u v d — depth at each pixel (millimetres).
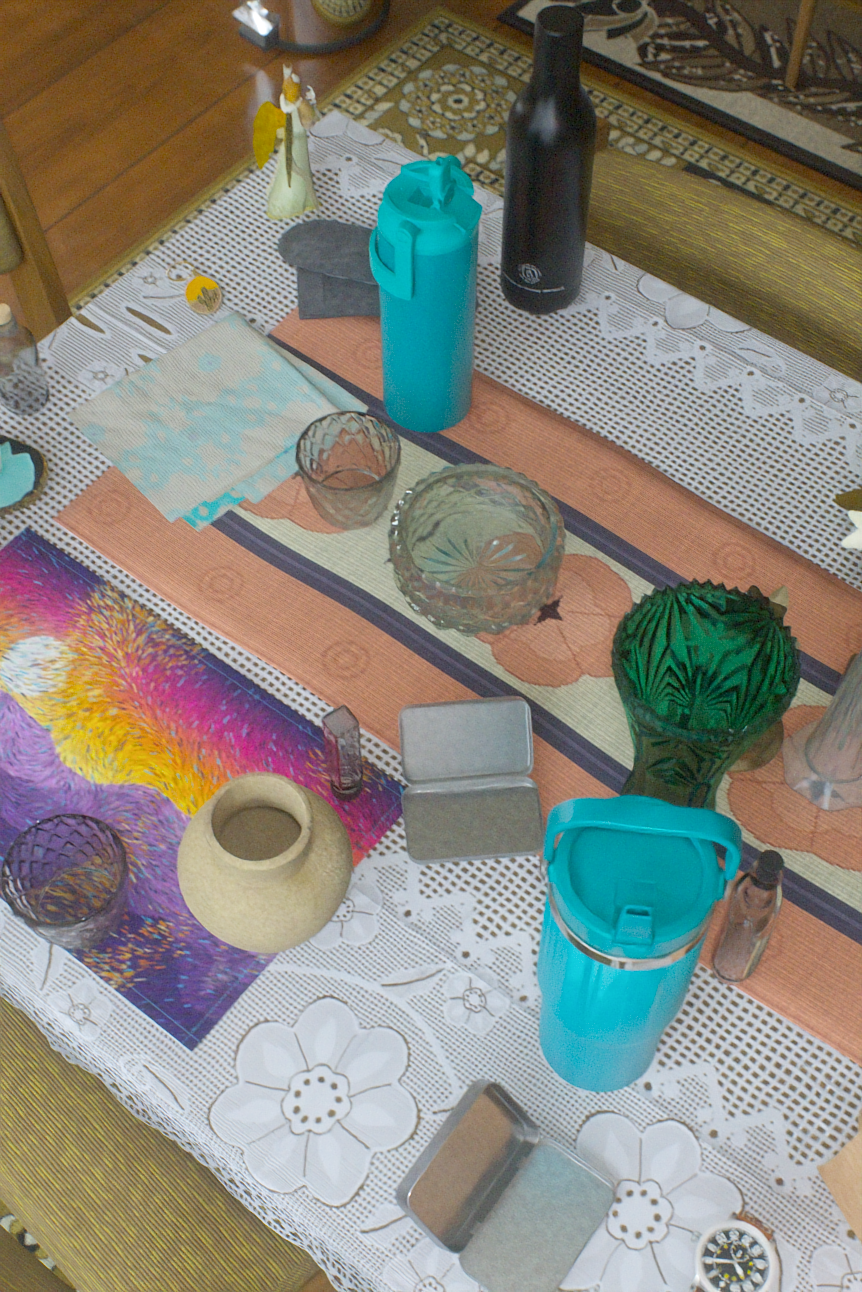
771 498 1282
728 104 2705
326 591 1229
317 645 1201
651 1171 989
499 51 2783
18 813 1123
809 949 1067
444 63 2765
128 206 2573
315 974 1059
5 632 1207
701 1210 976
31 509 1276
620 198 1495
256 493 1279
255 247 1442
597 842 848
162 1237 1250
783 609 1035
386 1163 991
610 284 1415
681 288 1521
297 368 1349
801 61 2685
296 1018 1043
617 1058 960
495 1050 1032
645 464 1299
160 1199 1264
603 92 2722
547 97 1220
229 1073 1023
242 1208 1262
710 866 835
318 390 1332
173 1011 1043
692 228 1478
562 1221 972
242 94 2727
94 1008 1046
